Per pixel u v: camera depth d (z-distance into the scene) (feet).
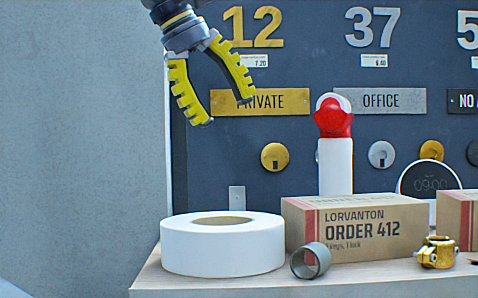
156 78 3.170
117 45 3.155
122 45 3.156
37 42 3.145
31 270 3.220
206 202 3.312
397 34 3.275
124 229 3.215
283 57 3.272
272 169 3.288
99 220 3.209
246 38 3.263
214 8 3.250
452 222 2.386
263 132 3.295
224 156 3.299
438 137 3.314
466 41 3.274
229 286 1.919
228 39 3.261
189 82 1.846
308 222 2.167
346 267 2.133
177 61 1.827
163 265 2.192
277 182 3.313
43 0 3.132
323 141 2.803
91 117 3.176
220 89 3.268
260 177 3.309
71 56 3.154
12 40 3.142
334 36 3.270
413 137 3.311
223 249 2.024
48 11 3.136
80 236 3.213
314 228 2.173
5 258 3.213
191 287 1.913
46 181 3.192
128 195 3.204
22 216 3.201
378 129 3.305
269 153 3.279
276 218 2.294
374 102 3.283
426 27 3.275
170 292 1.897
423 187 2.864
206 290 1.898
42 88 3.161
